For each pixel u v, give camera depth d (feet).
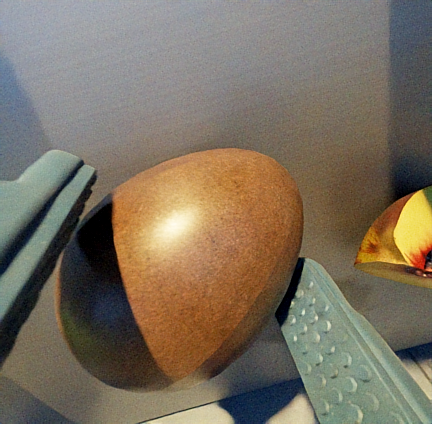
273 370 0.658
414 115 0.326
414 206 0.323
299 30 0.257
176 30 0.242
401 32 0.272
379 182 0.376
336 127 0.319
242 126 0.301
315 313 0.232
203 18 0.240
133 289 0.178
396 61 0.287
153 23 0.237
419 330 0.654
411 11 0.263
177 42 0.247
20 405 0.568
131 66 0.252
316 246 0.430
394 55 0.283
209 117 0.290
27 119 0.264
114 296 0.181
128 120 0.279
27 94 0.252
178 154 0.308
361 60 0.281
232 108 0.288
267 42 0.258
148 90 0.266
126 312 0.180
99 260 0.190
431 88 0.310
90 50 0.241
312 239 0.419
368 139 0.335
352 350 0.193
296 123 0.309
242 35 0.252
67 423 0.649
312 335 0.224
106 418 0.667
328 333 0.215
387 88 0.302
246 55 0.262
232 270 0.183
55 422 0.636
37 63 0.240
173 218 0.186
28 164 0.289
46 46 0.234
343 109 0.308
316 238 0.420
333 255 0.449
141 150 0.299
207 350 0.191
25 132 0.271
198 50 0.253
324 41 0.265
